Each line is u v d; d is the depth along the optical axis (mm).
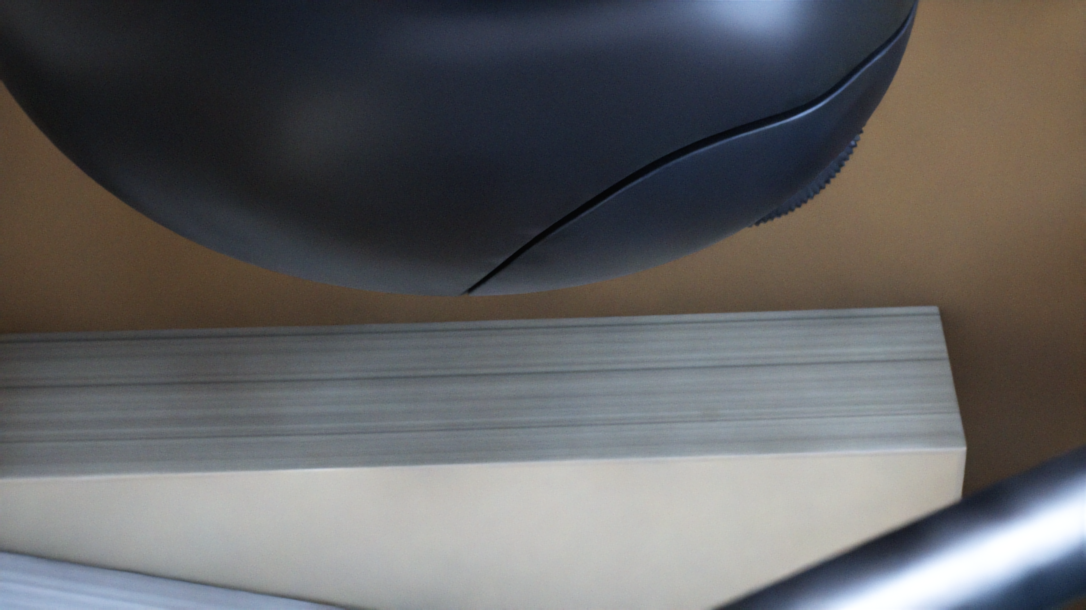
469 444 338
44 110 274
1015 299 354
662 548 346
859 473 339
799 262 349
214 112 255
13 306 348
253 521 341
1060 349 360
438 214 254
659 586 350
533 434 339
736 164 253
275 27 250
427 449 338
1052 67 332
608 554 346
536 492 339
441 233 256
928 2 325
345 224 257
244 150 255
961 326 357
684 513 342
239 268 346
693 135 249
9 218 340
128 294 348
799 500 342
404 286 269
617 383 345
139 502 338
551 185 251
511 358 348
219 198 262
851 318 353
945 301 354
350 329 352
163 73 257
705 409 342
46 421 341
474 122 248
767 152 253
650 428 340
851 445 338
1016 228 347
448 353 349
